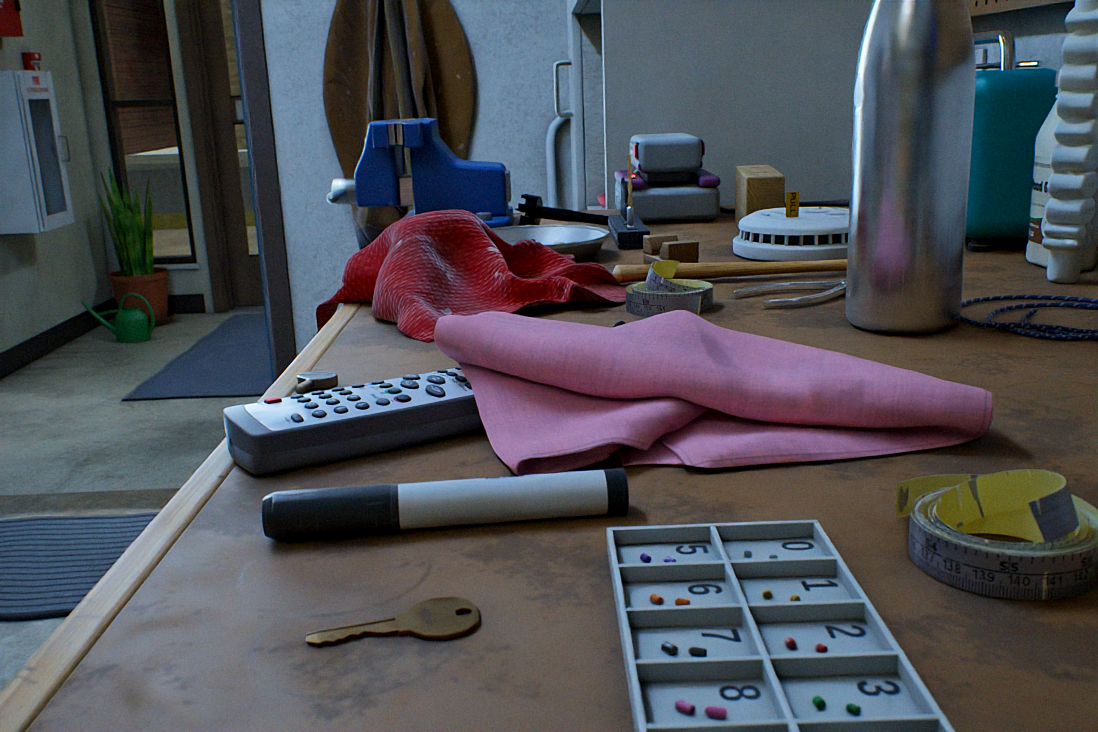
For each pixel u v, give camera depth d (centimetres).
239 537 40.1
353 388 51.6
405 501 39.3
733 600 33.0
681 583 34.4
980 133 91.6
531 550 37.9
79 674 31.0
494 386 50.5
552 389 51.2
